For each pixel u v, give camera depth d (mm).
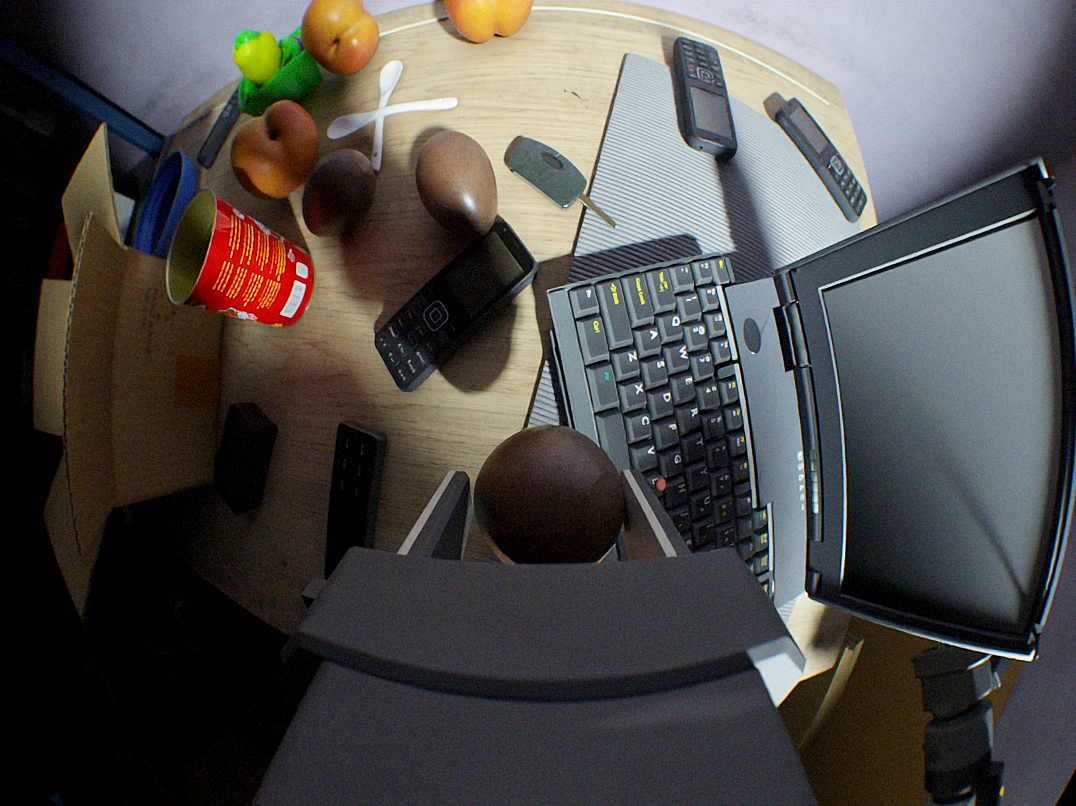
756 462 178
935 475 81
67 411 53
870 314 117
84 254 57
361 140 236
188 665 1030
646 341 188
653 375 187
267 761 871
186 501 242
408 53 237
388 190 232
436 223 229
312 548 229
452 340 211
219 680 946
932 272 74
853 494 137
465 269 214
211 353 224
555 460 101
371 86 238
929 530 81
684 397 185
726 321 184
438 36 236
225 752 742
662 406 186
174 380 180
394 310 229
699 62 200
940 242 65
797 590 172
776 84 214
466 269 214
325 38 179
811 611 200
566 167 211
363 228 233
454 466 223
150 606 787
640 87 218
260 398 236
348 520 210
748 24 201
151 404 154
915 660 112
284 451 232
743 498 181
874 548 119
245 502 209
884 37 106
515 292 214
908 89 133
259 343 237
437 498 100
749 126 211
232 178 248
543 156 214
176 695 893
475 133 229
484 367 224
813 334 158
